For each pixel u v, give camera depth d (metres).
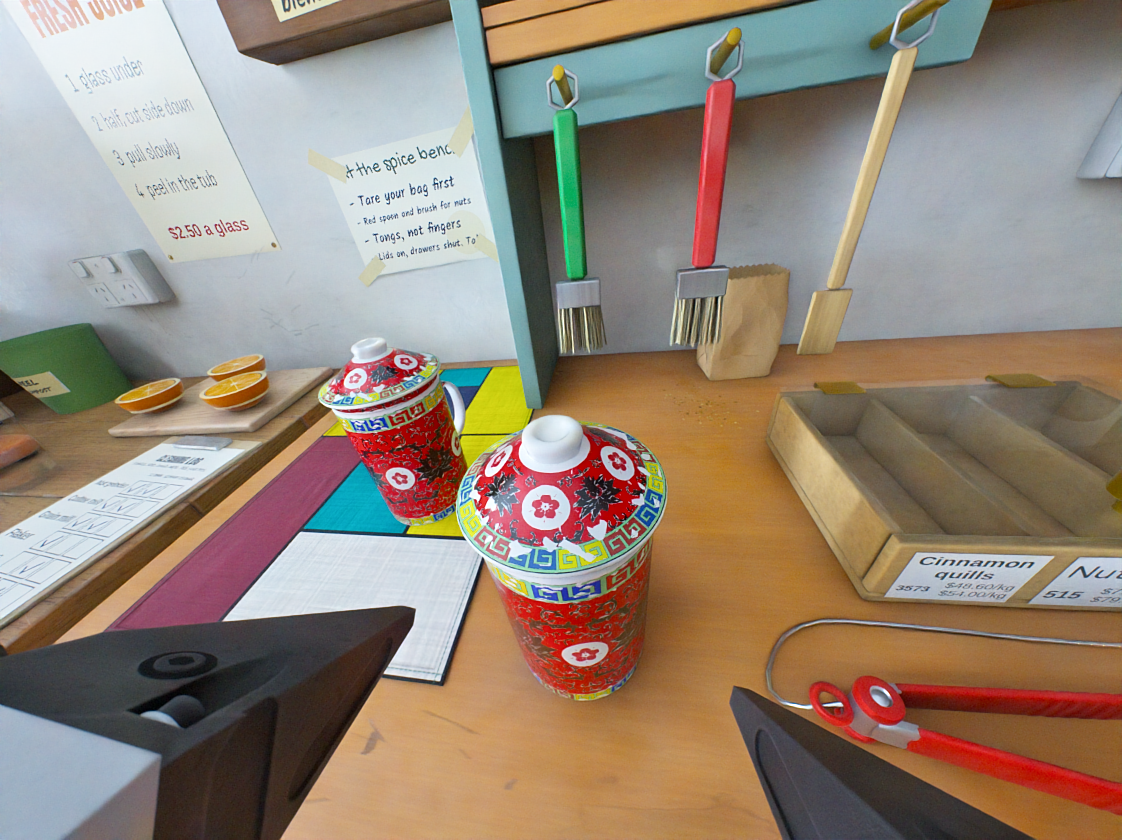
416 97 0.389
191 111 0.426
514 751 0.162
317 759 0.061
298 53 0.368
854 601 0.197
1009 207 0.367
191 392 0.561
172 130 0.441
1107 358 0.357
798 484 0.263
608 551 0.108
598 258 0.455
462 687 0.186
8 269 0.600
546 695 0.179
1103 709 0.135
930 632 0.180
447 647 0.202
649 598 0.213
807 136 0.360
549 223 0.440
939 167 0.358
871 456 0.276
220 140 0.439
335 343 0.588
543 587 0.117
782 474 0.282
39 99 0.443
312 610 0.232
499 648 0.200
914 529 0.220
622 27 0.231
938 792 0.058
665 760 0.153
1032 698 0.138
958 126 0.340
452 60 0.367
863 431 0.284
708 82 0.243
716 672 0.178
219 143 0.441
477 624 0.213
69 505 0.360
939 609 0.188
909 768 0.142
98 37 0.397
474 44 0.244
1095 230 0.367
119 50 0.401
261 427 0.461
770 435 0.308
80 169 0.486
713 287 0.278
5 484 0.421
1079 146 0.334
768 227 0.409
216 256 0.529
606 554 0.108
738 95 0.245
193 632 0.058
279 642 0.061
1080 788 0.119
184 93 0.416
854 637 0.183
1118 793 0.115
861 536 0.195
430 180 0.431
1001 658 0.168
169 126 0.438
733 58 0.235
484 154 0.279
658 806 0.142
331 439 0.410
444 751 0.165
